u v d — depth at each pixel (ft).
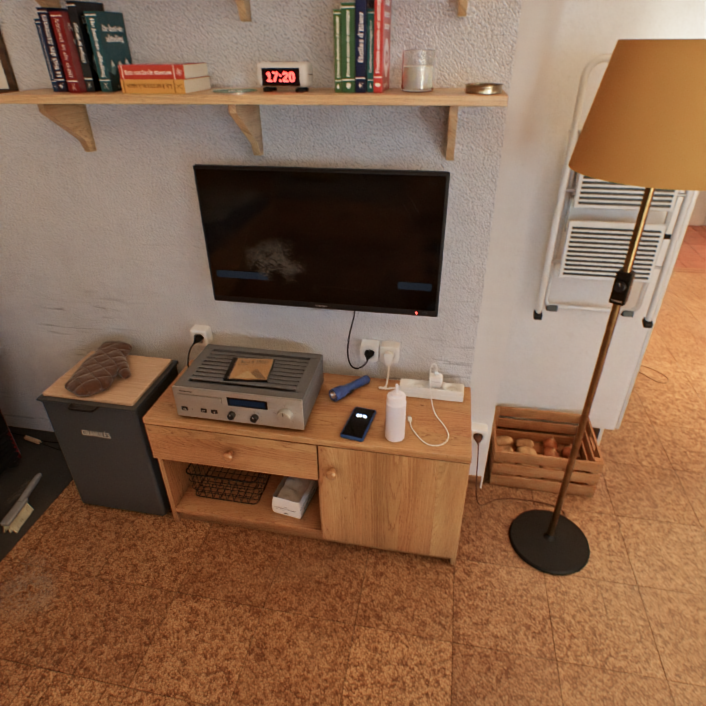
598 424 7.283
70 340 6.848
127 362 6.050
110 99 4.366
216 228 5.098
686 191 5.262
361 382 5.824
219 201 4.945
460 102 3.872
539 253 6.204
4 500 6.708
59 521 6.416
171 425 5.428
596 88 5.228
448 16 4.207
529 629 5.170
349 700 4.634
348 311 5.810
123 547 6.076
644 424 7.877
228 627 5.229
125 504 6.439
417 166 4.862
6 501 6.693
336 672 4.843
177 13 4.579
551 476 6.553
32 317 6.768
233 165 4.783
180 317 6.303
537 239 6.123
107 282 6.243
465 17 4.189
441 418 5.383
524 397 7.289
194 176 5.336
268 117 4.892
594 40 5.027
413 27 4.294
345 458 5.190
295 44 4.528
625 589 5.530
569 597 5.460
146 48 4.781
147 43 4.756
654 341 10.011
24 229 6.079
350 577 5.703
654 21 4.860
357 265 5.013
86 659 4.968
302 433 5.206
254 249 5.137
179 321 6.338
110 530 6.293
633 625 5.189
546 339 6.765
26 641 5.123
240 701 4.637
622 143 3.446
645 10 4.831
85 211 5.796
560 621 5.236
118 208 5.697
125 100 4.346
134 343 6.660
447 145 4.547
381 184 4.569
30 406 7.688
